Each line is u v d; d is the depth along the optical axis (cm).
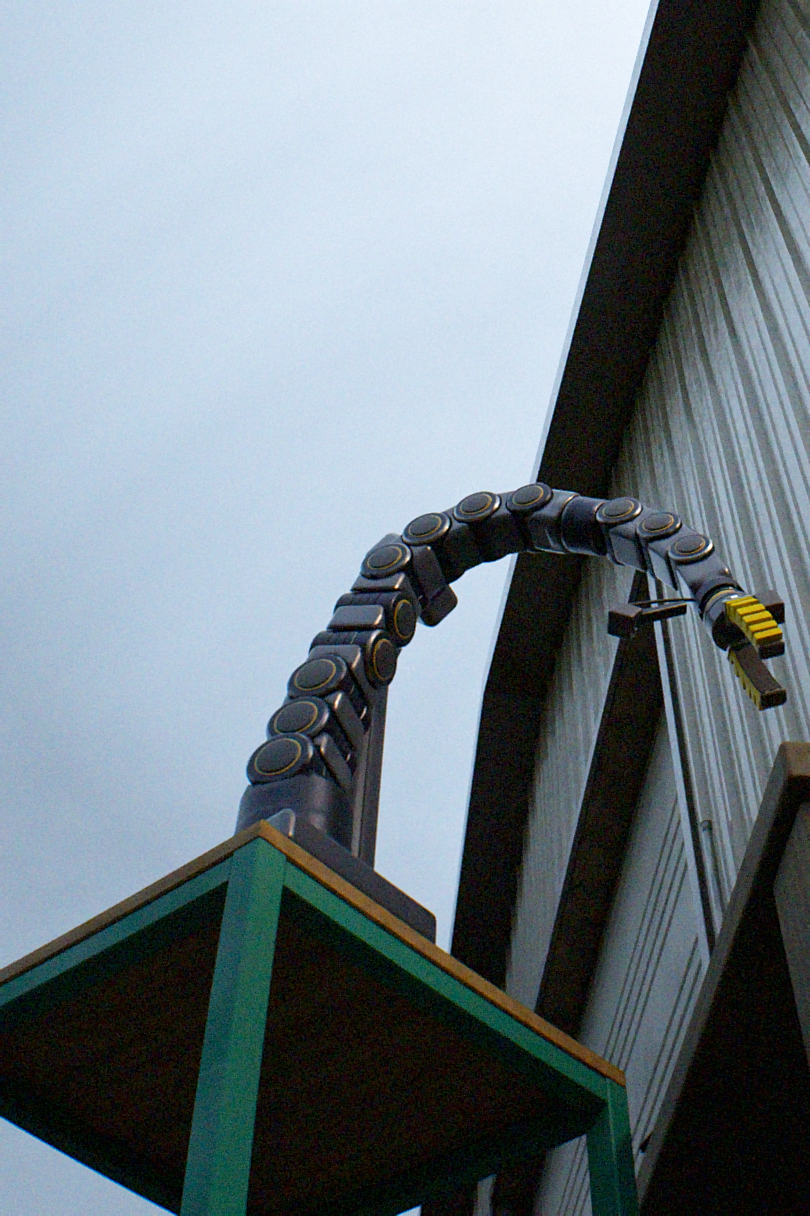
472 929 727.4
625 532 142.4
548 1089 97.1
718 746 364.5
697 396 461.6
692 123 484.2
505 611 668.4
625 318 543.2
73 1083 95.6
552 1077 96.5
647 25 468.4
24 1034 92.8
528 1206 663.6
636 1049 497.8
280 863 86.7
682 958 453.6
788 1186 115.8
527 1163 651.7
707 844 343.9
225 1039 73.1
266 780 118.9
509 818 725.3
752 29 458.5
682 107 479.6
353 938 88.3
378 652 135.9
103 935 88.2
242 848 86.8
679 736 409.4
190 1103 97.5
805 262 359.2
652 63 467.2
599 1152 95.3
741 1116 110.2
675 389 495.7
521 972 666.3
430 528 149.1
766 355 382.5
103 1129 98.2
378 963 89.5
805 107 378.6
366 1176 103.4
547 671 705.7
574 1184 572.5
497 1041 94.1
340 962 92.4
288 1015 94.2
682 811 388.6
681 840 476.4
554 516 147.6
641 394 561.0
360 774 135.9
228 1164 66.4
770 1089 109.0
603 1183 92.9
